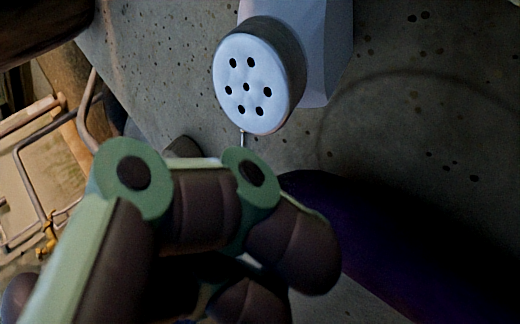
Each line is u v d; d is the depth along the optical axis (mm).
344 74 147
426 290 99
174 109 304
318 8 106
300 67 100
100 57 422
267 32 103
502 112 90
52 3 344
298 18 108
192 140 290
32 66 3765
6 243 2064
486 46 91
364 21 132
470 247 105
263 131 108
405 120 123
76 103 2736
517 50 83
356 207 129
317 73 107
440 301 95
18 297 54
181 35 267
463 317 89
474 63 95
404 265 107
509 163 90
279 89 97
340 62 123
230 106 121
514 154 88
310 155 177
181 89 286
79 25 386
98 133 2465
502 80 88
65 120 910
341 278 171
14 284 57
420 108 116
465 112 101
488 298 86
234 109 119
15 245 2129
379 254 116
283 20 111
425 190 119
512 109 87
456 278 94
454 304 92
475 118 98
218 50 120
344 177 158
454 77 102
